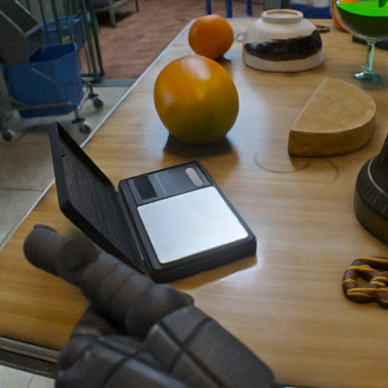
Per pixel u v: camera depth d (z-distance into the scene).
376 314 0.238
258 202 0.338
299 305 0.251
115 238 0.279
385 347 0.219
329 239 0.296
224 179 0.369
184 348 0.097
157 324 0.104
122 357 0.099
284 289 0.263
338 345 0.225
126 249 0.286
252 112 0.473
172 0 5.081
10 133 2.131
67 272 0.120
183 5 4.734
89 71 2.813
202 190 0.331
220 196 0.322
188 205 0.316
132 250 0.287
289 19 0.557
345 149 0.382
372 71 0.561
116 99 2.493
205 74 0.387
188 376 0.093
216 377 0.092
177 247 0.280
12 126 2.334
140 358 0.099
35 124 2.322
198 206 0.314
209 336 0.100
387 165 0.281
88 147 0.438
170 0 5.093
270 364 0.220
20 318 0.258
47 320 0.256
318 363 0.217
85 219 0.227
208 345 0.098
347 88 0.442
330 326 0.236
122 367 0.095
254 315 0.249
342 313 0.242
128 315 0.111
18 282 0.285
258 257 0.288
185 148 0.418
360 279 0.263
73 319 0.256
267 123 0.449
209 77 0.385
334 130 0.372
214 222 0.298
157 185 0.345
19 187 1.789
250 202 0.339
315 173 0.365
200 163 0.367
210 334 0.101
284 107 0.478
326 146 0.376
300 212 0.324
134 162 0.405
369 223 0.294
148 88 0.560
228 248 0.280
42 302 0.268
